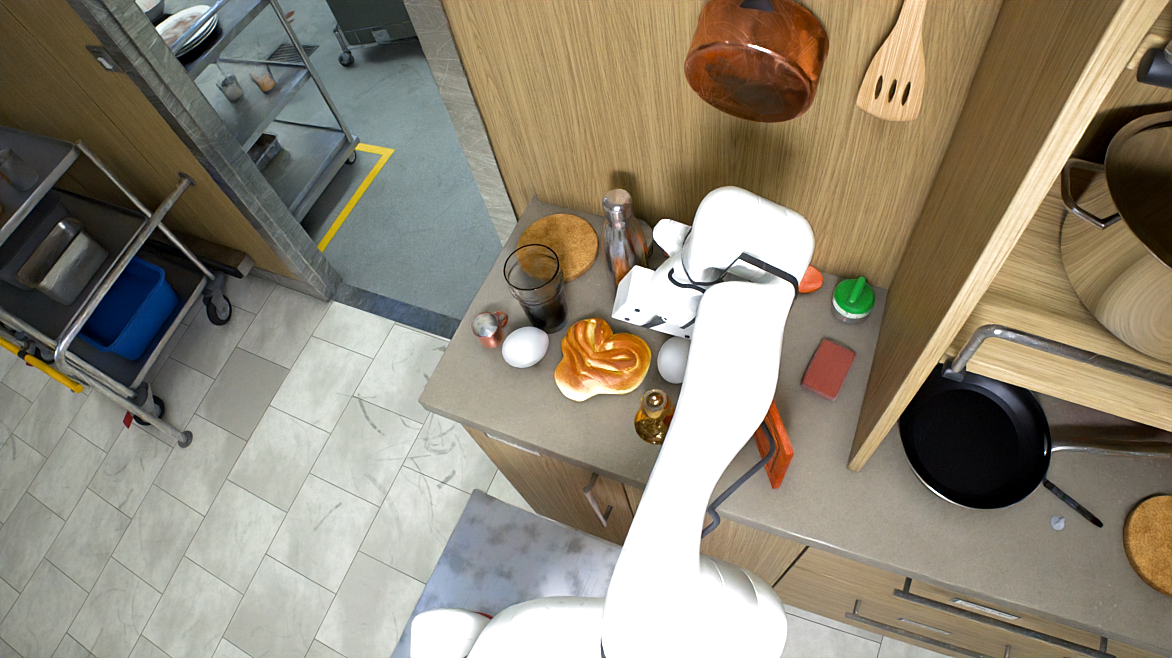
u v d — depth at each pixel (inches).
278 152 103.29
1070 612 30.49
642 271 28.37
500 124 44.30
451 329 88.63
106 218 80.28
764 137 35.12
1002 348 23.07
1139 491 32.80
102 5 50.70
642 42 32.74
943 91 27.70
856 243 39.31
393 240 98.26
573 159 43.51
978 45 24.96
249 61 94.64
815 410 38.55
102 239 78.23
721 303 19.20
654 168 41.12
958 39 25.17
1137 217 19.82
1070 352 19.39
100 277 74.62
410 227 99.04
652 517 16.56
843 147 33.33
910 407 37.13
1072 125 13.49
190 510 80.66
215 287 89.84
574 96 38.23
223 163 69.58
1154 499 31.87
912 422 36.96
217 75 94.94
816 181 36.32
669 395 40.40
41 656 72.75
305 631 71.05
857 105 28.90
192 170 72.51
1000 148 18.80
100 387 70.64
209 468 83.42
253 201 75.59
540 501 61.59
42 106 74.26
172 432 83.06
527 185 49.47
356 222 101.38
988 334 20.44
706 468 16.50
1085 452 32.56
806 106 27.81
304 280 89.79
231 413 87.26
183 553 77.71
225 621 72.62
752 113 30.01
